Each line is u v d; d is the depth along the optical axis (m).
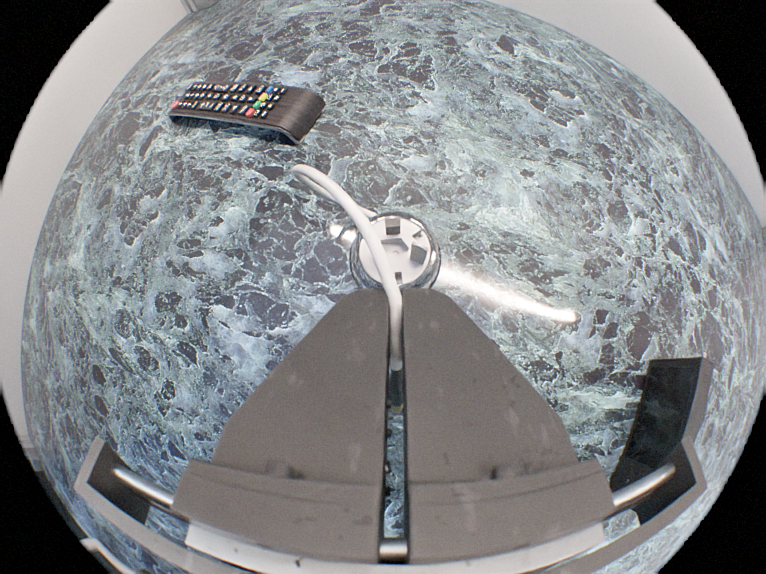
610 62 0.237
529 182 0.205
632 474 0.134
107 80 0.255
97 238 0.222
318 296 0.197
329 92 0.230
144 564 0.147
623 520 0.145
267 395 0.065
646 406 0.156
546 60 0.233
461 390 0.065
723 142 0.174
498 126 0.215
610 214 0.197
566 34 0.247
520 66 0.230
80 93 0.207
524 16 0.253
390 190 0.208
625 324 0.181
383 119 0.220
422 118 0.219
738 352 0.156
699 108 0.176
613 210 0.198
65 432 0.183
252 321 0.197
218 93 0.218
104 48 0.191
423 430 0.056
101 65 0.215
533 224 0.199
